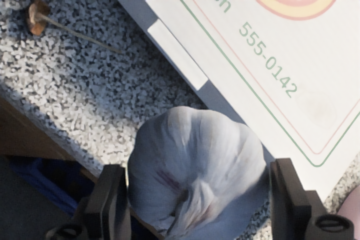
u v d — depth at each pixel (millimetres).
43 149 642
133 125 433
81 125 412
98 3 422
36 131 578
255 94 438
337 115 481
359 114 493
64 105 406
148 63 441
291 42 459
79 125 411
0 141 811
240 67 432
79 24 414
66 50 409
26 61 394
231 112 435
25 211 1278
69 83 409
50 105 401
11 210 1263
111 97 425
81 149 413
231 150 180
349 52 490
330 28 480
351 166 546
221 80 423
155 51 445
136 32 437
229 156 178
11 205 1264
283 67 454
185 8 410
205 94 442
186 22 410
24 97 394
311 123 466
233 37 430
